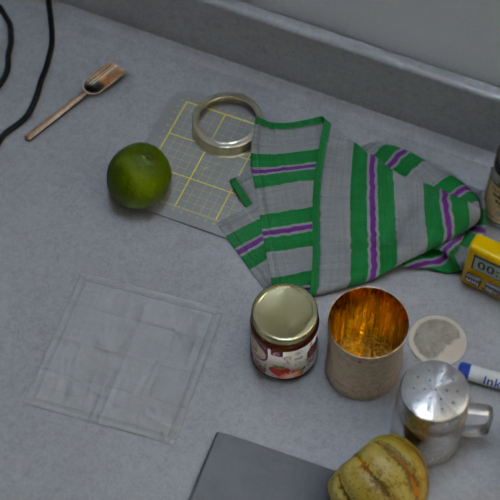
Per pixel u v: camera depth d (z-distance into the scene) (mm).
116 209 1373
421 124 1412
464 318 1294
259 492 1187
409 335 1281
